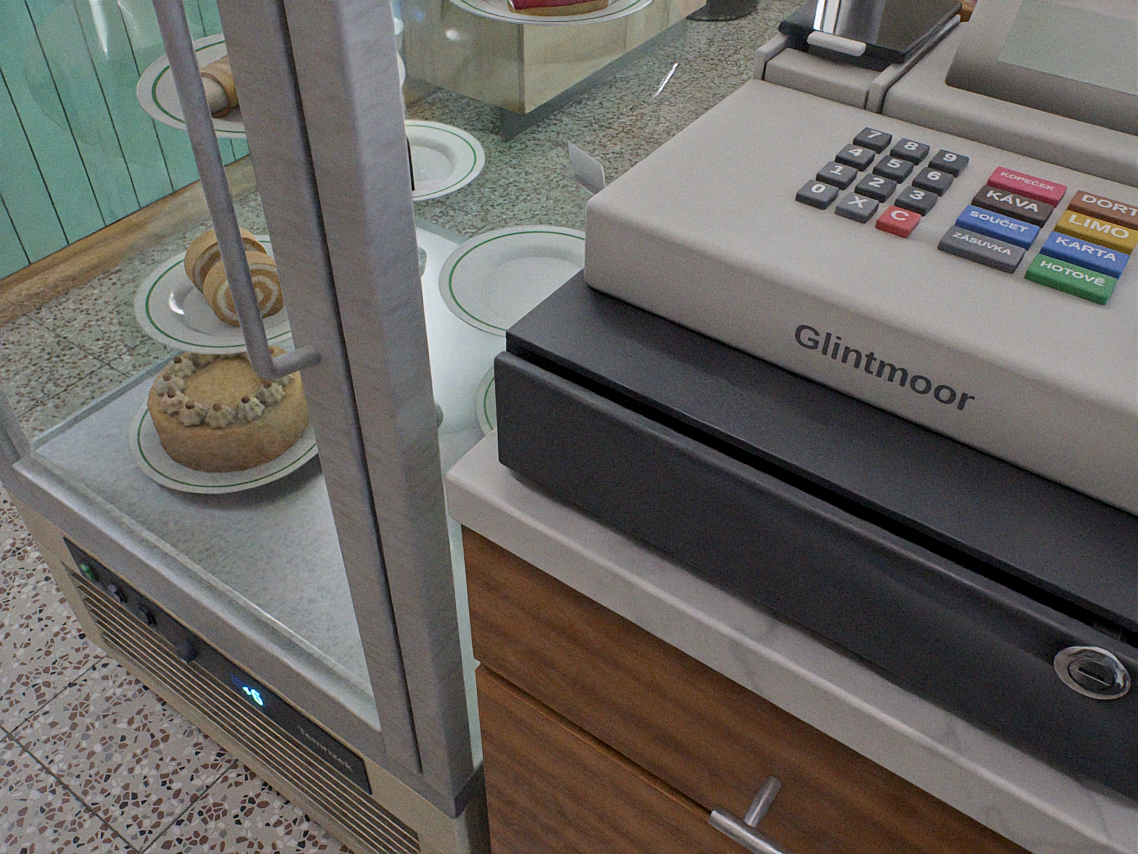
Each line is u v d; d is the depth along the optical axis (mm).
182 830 1330
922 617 435
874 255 474
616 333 518
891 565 429
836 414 474
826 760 532
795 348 482
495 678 731
